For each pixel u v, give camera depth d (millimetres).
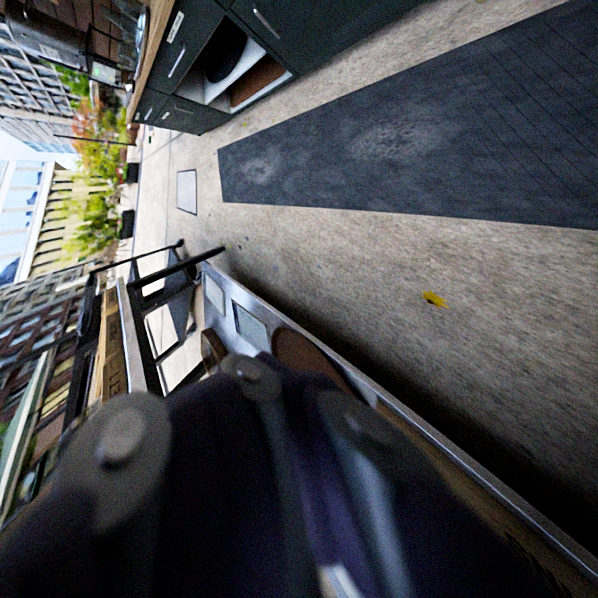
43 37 784
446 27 548
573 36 423
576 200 402
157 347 2341
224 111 1139
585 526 413
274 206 967
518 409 444
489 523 331
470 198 483
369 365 621
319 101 815
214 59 968
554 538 324
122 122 6025
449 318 502
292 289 847
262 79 953
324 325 729
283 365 54
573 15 428
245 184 1175
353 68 718
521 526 334
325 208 751
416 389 545
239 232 1189
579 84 412
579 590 304
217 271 1021
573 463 413
